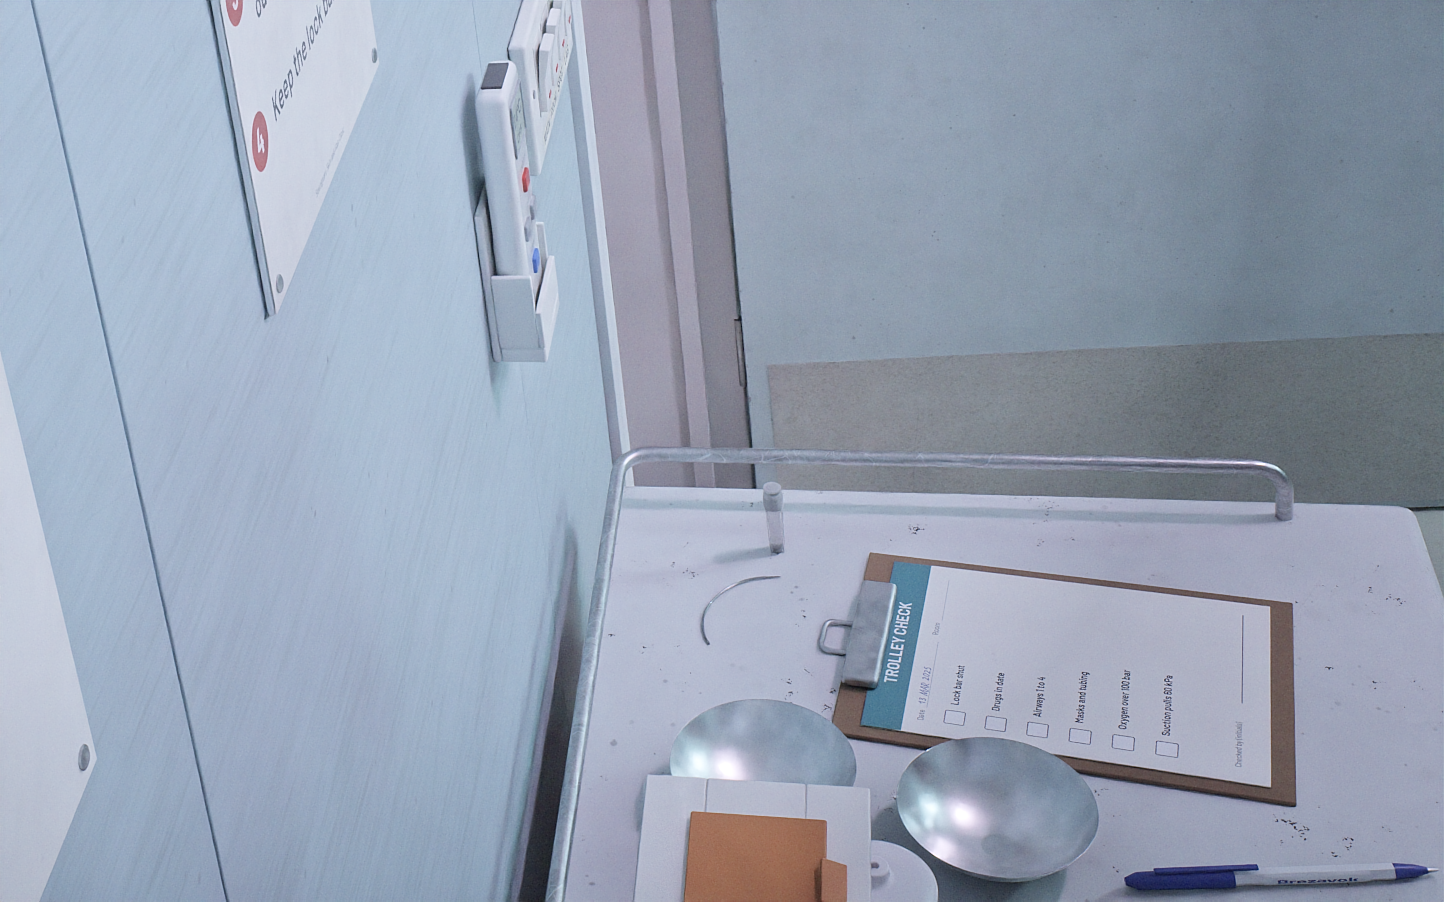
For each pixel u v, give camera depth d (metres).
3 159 0.622
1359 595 1.372
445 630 1.151
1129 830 1.240
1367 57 2.594
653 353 2.954
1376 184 2.659
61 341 0.658
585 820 1.302
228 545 0.805
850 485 2.933
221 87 0.818
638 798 1.310
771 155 2.743
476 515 1.241
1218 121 2.650
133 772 0.703
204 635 0.775
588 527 1.640
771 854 1.068
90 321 0.682
